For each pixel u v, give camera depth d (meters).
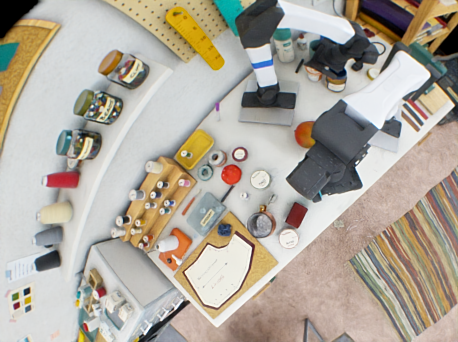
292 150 0.658
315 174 0.287
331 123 0.216
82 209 0.373
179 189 0.759
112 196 0.628
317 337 1.665
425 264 1.339
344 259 1.468
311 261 1.520
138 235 0.811
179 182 0.703
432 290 1.380
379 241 1.374
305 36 0.471
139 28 0.169
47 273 0.522
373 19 0.349
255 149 0.679
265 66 0.368
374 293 1.492
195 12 0.198
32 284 0.457
